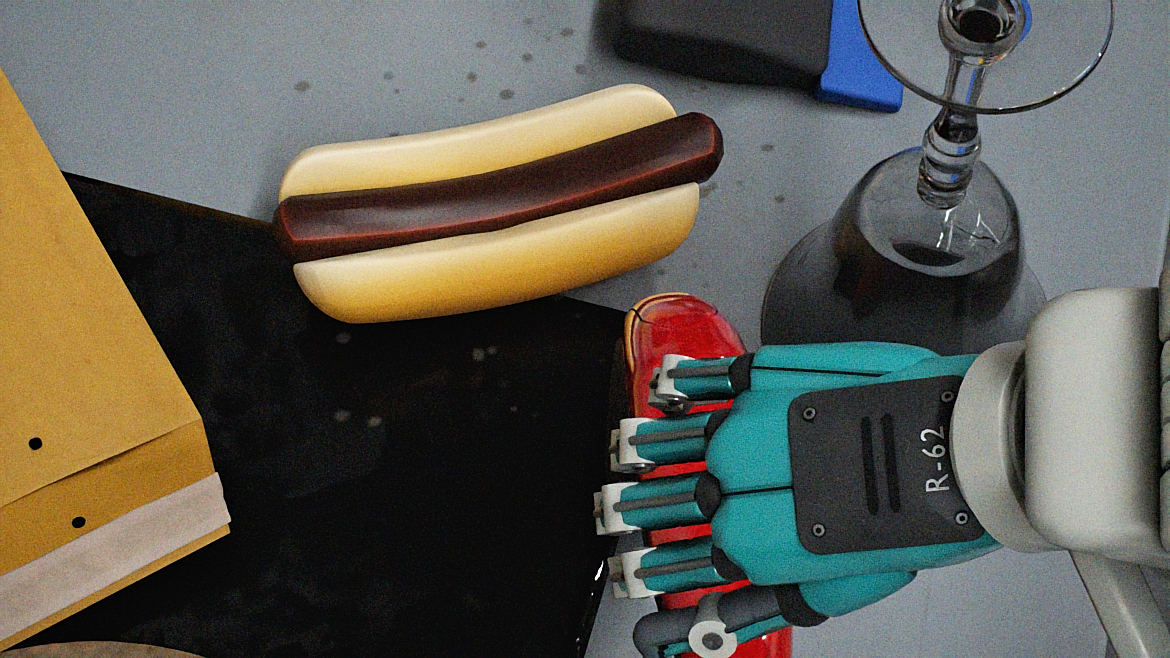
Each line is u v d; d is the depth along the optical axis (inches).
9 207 38.11
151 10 39.99
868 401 23.83
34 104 39.29
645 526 25.44
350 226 36.44
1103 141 39.14
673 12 38.51
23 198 38.27
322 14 39.98
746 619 24.98
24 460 36.36
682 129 36.97
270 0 40.08
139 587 36.13
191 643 35.80
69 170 38.83
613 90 37.39
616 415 33.25
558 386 37.42
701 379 25.10
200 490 36.04
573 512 36.62
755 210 38.62
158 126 39.15
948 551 23.64
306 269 36.17
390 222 36.61
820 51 38.98
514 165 37.43
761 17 38.78
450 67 39.60
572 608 36.04
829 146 39.08
